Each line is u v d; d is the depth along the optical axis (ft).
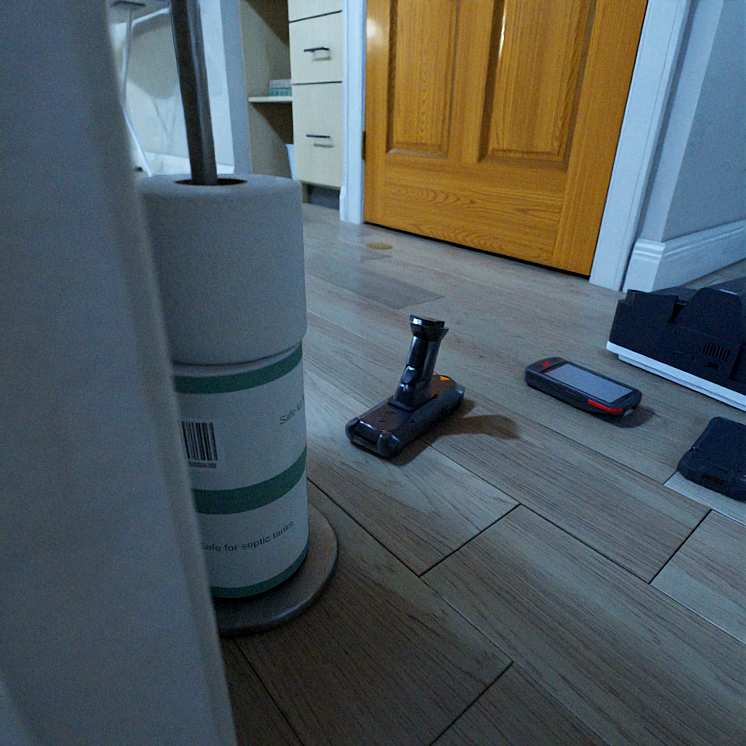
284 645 1.245
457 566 1.484
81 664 0.495
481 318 3.359
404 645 1.253
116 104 0.365
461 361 2.749
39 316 0.367
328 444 2.020
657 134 3.507
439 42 4.712
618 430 2.165
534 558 1.518
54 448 0.406
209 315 0.976
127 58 8.822
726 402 2.379
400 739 1.060
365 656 1.225
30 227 0.344
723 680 1.190
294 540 1.347
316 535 1.527
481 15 4.293
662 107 3.419
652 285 3.795
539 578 1.451
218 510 1.179
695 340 2.423
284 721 1.086
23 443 0.390
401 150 5.464
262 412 1.083
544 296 3.822
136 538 0.486
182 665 0.586
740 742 1.068
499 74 4.357
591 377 2.415
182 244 0.913
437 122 4.983
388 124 5.475
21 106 0.318
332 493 1.757
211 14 7.577
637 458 1.985
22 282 0.352
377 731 1.073
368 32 5.310
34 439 0.394
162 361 0.458
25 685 0.463
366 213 6.124
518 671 1.200
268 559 1.292
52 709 0.492
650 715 1.115
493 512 1.691
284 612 1.289
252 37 7.717
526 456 1.980
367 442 1.949
